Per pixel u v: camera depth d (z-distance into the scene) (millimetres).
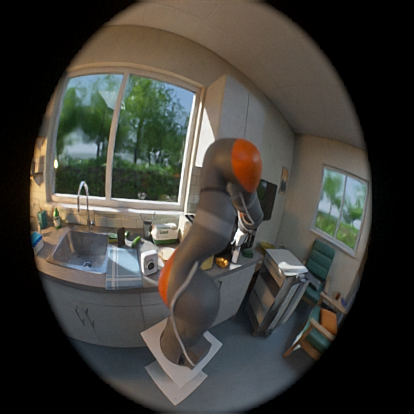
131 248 818
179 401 389
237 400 399
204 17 523
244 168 367
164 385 508
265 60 832
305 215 1943
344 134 890
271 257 1173
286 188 2290
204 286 348
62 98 428
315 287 1134
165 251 853
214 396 468
